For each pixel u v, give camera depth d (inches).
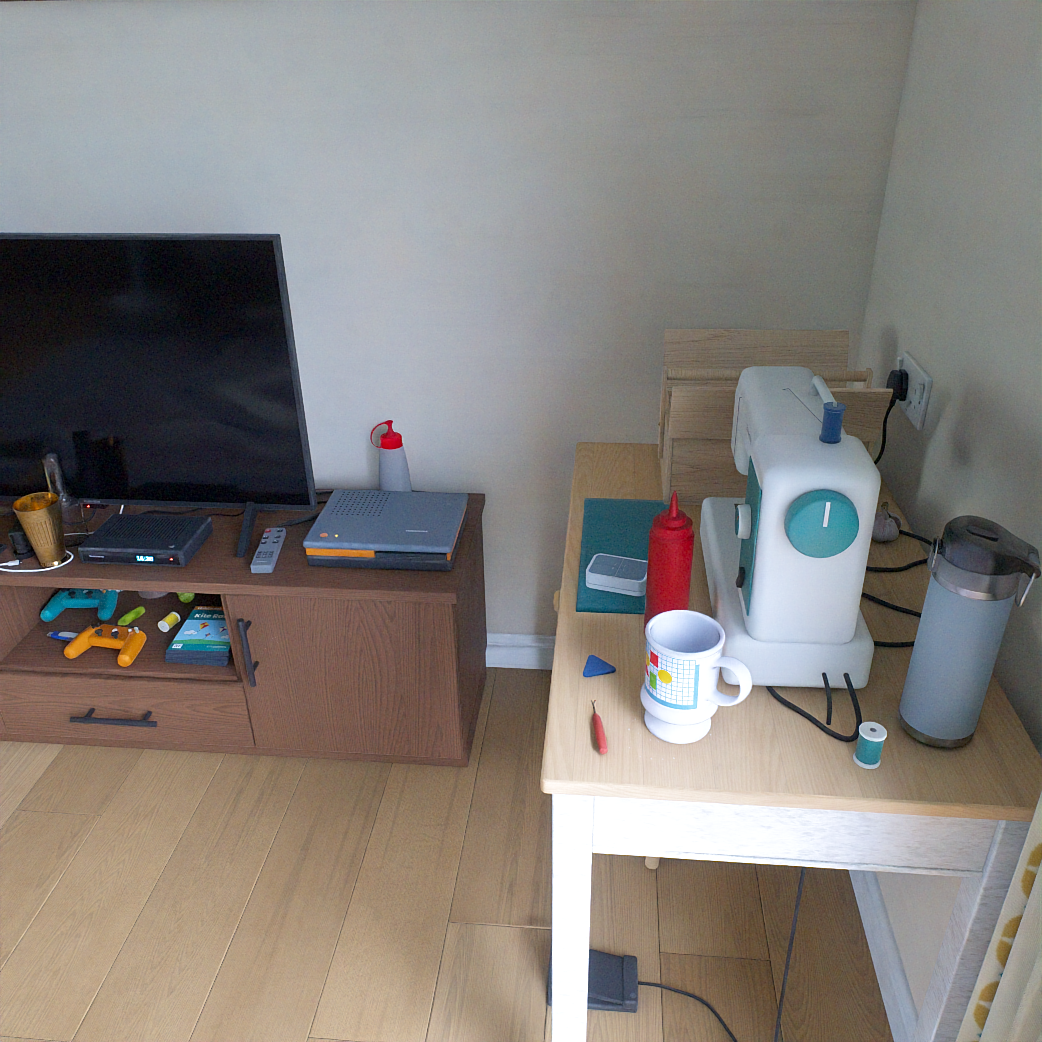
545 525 84.72
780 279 72.05
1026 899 35.46
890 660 45.22
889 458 65.11
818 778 38.33
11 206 75.05
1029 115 44.73
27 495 71.72
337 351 78.43
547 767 39.13
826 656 41.82
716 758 39.45
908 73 63.70
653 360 76.18
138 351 69.82
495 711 86.56
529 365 77.41
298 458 72.97
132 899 68.57
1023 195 45.09
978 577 35.33
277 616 71.63
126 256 66.32
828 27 63.54
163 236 65.42
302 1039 58.94
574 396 78.36
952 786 37.82
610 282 73.41
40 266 67.30
